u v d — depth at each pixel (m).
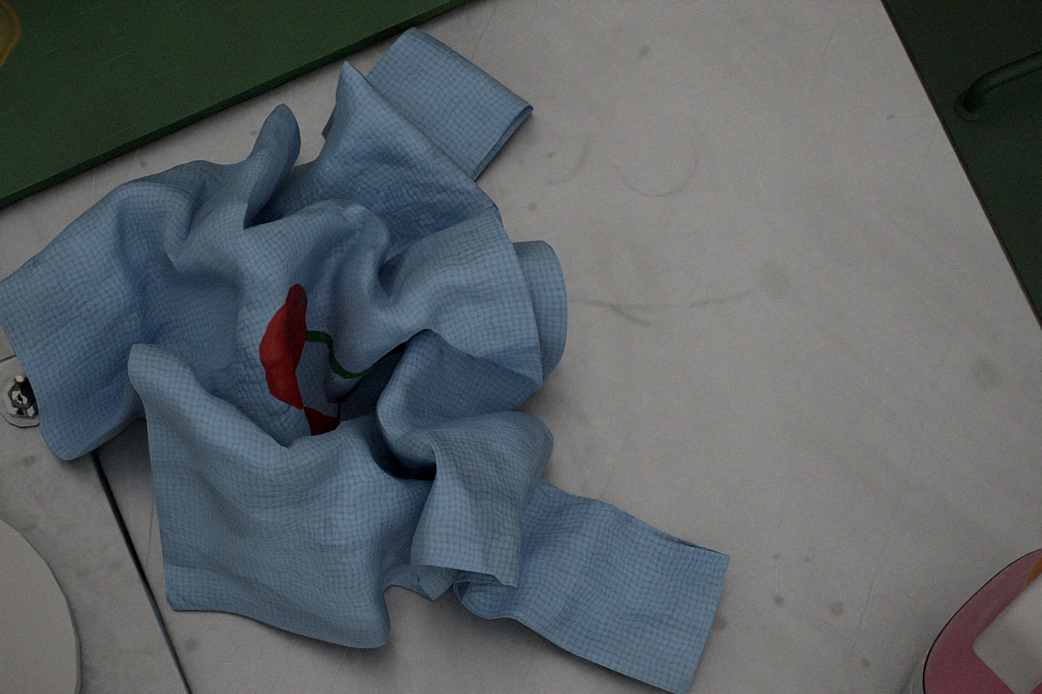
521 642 1.184
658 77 1.243
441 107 1.223
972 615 1.088
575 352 1.213
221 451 1.111
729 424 1.206
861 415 1.207
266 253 1.134
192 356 1.193
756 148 1.235
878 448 1.203
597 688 1.180
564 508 1.189
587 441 1.204
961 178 1.232
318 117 1.238
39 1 1.240
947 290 1.220
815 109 1.239
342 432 1.125
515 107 1.222
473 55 1.245
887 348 1.214
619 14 1.249
